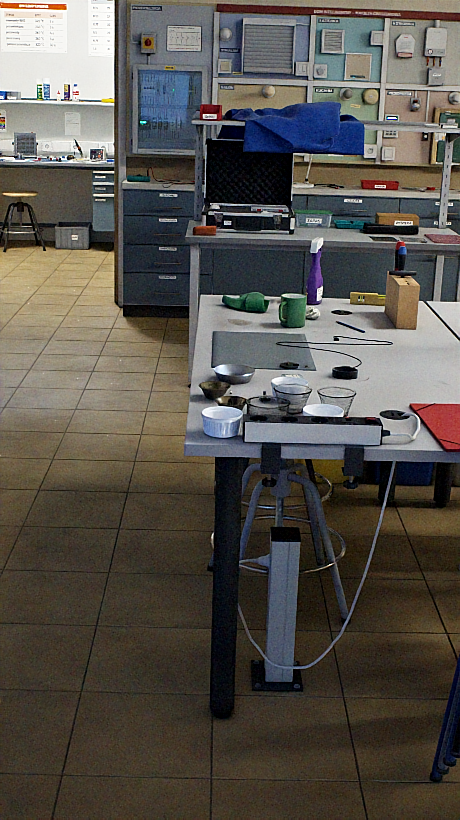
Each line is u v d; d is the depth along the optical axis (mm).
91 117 9375
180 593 3083
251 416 2196
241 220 5055
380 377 2696
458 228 6451
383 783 2260
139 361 5617
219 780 2254
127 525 3543
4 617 2910
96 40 9168
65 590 3077
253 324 3244
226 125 5337
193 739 2395
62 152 9467
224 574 2349
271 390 2550
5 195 8952
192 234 4985
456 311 3536
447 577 3236
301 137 5000
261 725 2456
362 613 2998
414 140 6570
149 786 2227
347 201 6395
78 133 9414
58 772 2262
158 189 6353
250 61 6343
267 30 6285
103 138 9432
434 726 2471
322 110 5020
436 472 3752
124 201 6385
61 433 4439
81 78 9270
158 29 6355
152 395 5017
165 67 6311
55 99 9288
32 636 2816
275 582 2543
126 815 2135
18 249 9157
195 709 2511
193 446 2154
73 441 4346
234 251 6485
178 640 2822
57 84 9284
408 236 5163
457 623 2957
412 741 2411
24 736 2383
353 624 2935
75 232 9191
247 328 3189
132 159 6649
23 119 9374
